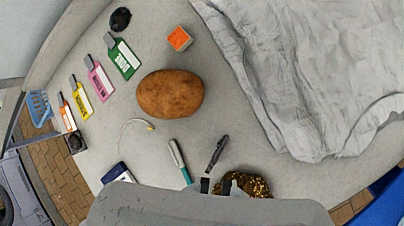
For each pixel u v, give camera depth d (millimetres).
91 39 396
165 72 298
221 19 278
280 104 256
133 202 155
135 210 149
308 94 269
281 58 243
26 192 1778
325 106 270
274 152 320
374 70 234
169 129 368
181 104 295
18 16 252
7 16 227
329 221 131
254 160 332
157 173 391
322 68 265
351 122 262
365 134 253
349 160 282
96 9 358
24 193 1743
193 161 364
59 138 1740
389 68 224
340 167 289
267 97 261
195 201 167
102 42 388
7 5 206
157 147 381
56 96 459
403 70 210
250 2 215
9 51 303
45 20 325
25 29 297
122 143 406
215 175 356
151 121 377
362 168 275
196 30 328
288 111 258
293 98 253
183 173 361
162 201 163
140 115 382
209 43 325
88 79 412
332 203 299
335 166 291
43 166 1959
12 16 238
